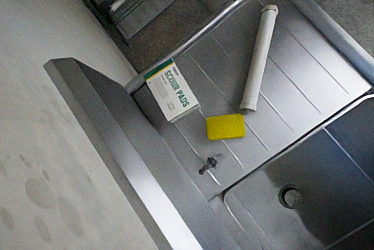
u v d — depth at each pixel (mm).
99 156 305
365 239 661
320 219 737
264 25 479
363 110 526
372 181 711
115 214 250
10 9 375
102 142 307
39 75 311
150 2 1567
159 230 280
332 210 731
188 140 535
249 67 518
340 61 477
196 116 536
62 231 176
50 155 222
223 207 503
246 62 520
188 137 536
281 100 497
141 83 558
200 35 535
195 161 528
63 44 499
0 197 152
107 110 340
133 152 323
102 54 827
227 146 513
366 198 713
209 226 394
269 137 496
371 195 711
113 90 448
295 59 497
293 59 498
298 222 750
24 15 412
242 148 507
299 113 487
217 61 535
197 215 376
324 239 730
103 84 413
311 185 750
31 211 164
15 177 172
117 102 414
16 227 148
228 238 455
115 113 360
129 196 292
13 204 156
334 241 723
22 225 152
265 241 689
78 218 199
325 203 737
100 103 340
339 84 473
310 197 748
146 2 1574
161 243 278
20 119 219
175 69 481
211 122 493
